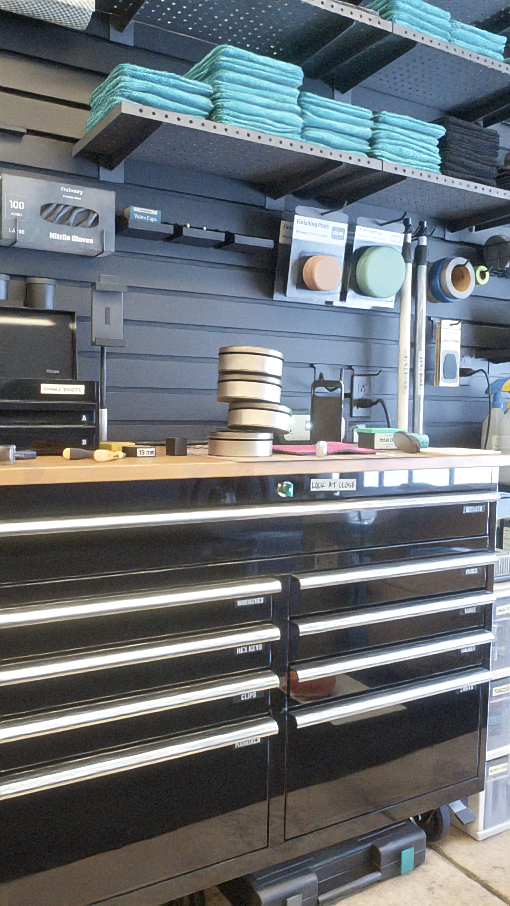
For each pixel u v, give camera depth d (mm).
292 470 1367
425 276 2030
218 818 1381
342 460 1423
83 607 1194
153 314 1732
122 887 1291
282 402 1927
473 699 1708
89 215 1560
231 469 1302
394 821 1608
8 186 1471
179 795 1336
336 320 1996
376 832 1682
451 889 1620
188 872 1361
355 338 2050
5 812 1179
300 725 1423
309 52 1764
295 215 1787
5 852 1183
